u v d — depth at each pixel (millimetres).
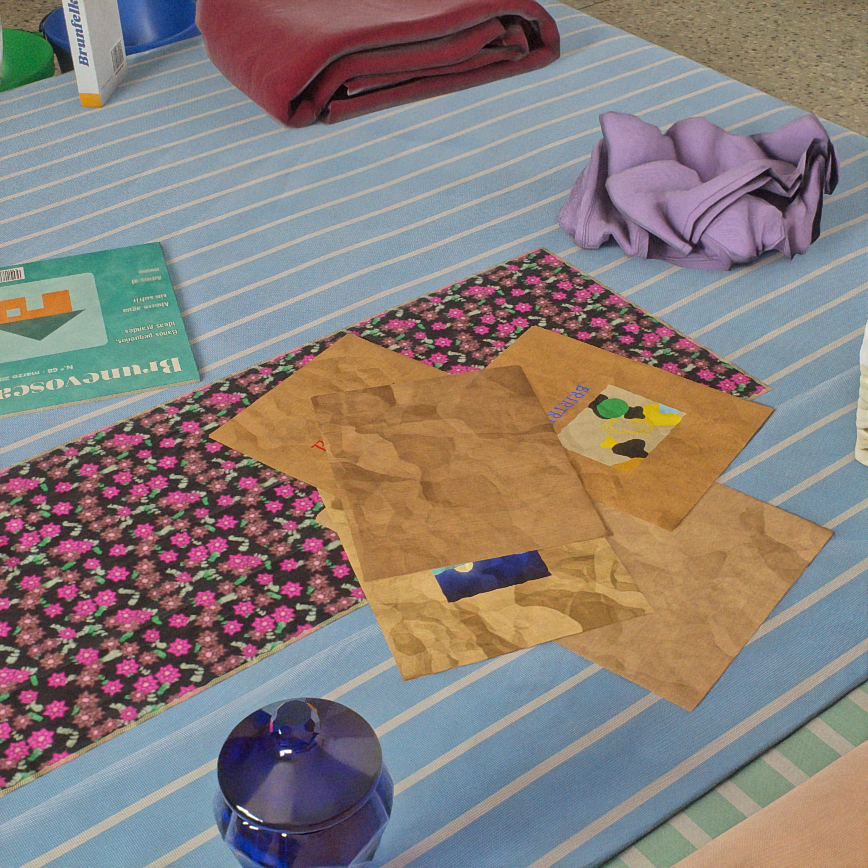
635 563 1157
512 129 1788
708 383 1354
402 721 1033
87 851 950
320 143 1768
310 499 1232
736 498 1217
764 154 1624
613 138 1597
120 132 1803
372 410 1327
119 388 1359
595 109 1828
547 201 1641
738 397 1333
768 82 3064
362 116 1826
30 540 1197
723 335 1419
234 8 1876
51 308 1473
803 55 3172
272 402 1341
